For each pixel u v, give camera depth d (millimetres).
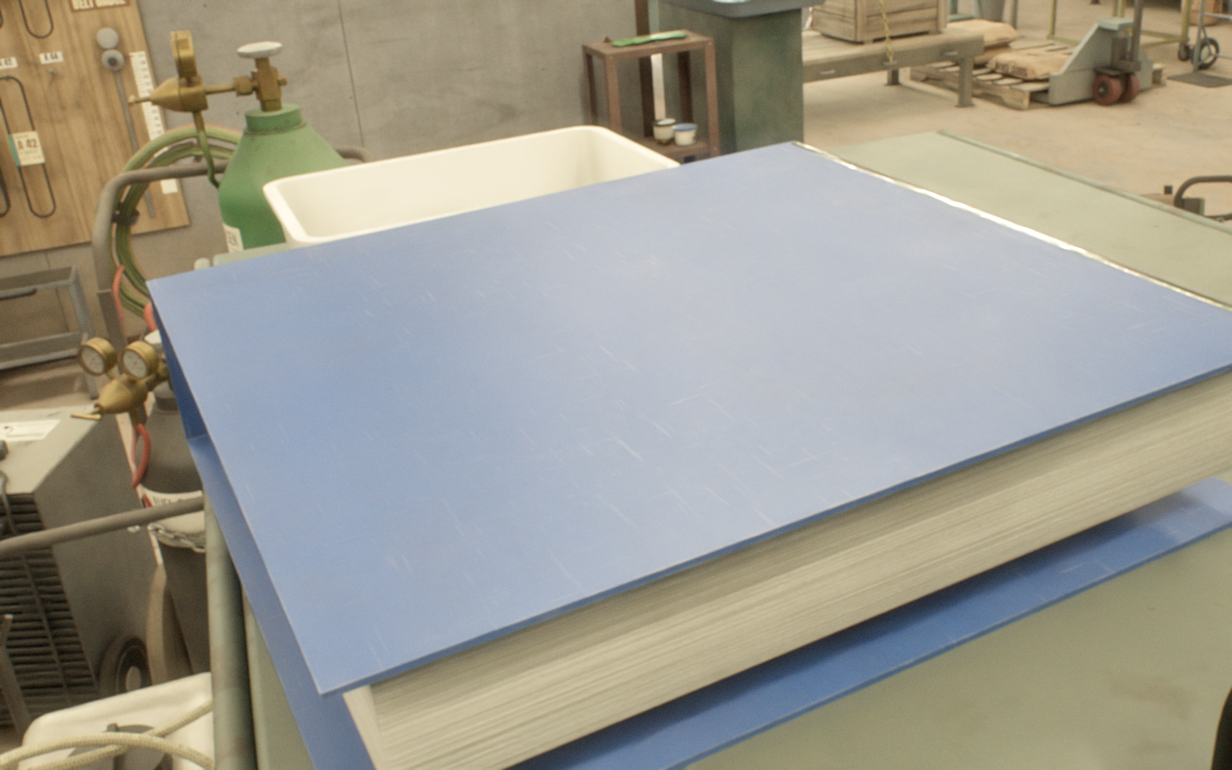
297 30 4426
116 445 2639
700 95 5026
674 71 5257
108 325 2192
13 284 4205
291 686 358
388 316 436
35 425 2567
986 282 429
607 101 4530
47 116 4243
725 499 312
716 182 552
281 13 4387
